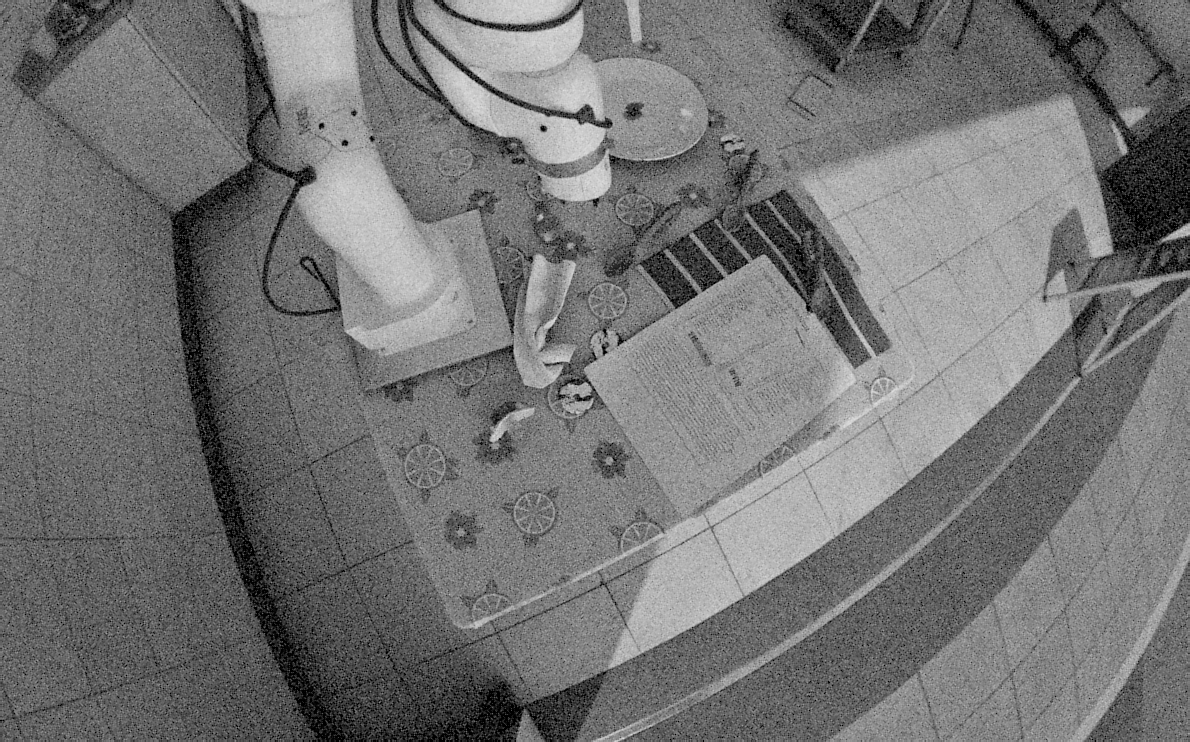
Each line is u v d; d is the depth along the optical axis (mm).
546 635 1171
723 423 548
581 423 550
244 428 1284
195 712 665
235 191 1486
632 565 1217
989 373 1351
